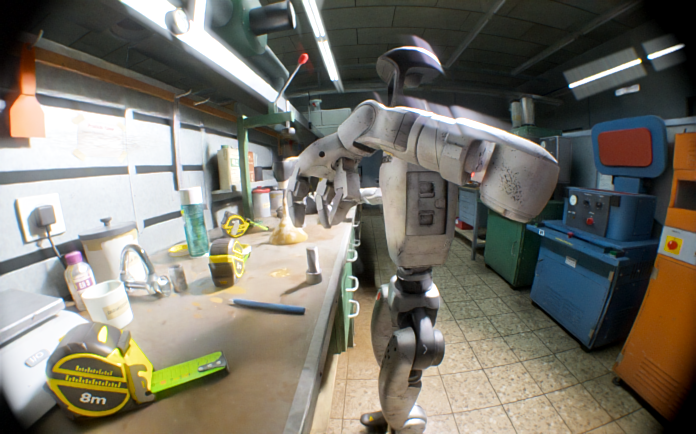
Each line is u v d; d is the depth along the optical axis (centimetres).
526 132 161.1
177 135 65.6
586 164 144.9
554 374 87.6
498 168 18.3
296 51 390.7
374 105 26.2
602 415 57.0
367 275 241.3
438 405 88.2
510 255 183.2
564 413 65.5
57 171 35.5
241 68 66.7
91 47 206.3
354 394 100.2
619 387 65.2
